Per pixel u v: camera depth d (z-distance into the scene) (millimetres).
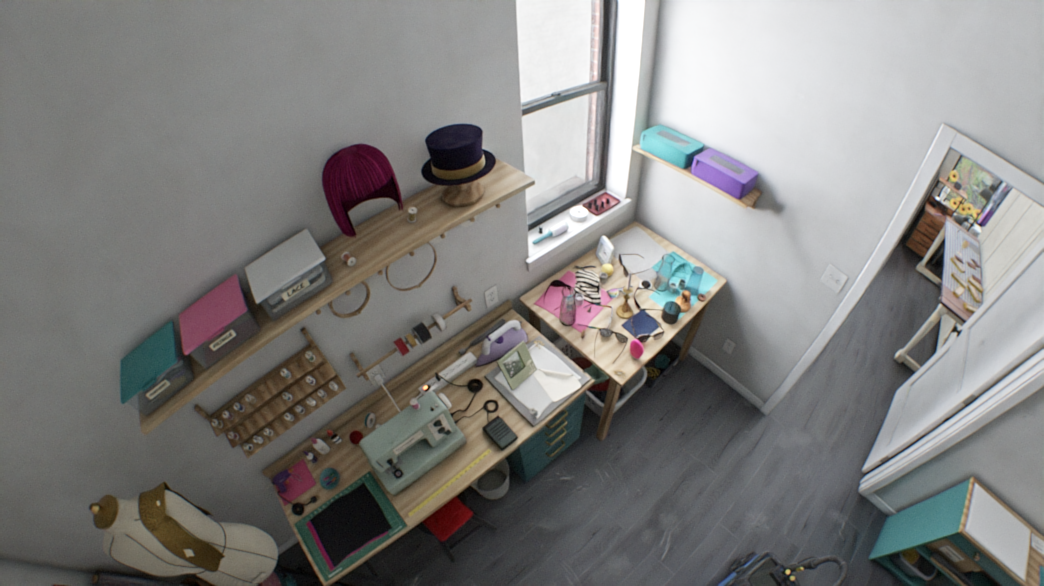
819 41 1097
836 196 1421
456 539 2041
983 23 612
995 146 763
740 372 2494
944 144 909
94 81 454
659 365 2728
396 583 1849
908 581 1482
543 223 2188
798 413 2446
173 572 780
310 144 969
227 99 719
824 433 2324
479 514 2142
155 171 668
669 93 1810
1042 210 1584
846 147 1266
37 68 357
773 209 1729
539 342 1977
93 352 709
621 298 2102
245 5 608
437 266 1623
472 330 2002
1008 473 1082
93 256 623
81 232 575
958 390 1420
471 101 1264
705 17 1400
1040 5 471
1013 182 752
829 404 2463
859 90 1088
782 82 1331
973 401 1259
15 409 554
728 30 1364
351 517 1428
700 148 1806
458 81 1179
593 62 1887
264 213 979
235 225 926
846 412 2404
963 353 1579
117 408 828
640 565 1917
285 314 1004
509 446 1659
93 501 838
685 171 1811
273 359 1266
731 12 1296
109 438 832
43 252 513
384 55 956
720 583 1720
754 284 2062
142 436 938
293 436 1529
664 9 1515
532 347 1965
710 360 2677
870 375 2581
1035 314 1012
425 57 1046
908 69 888
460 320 1928
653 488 2213
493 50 1184
